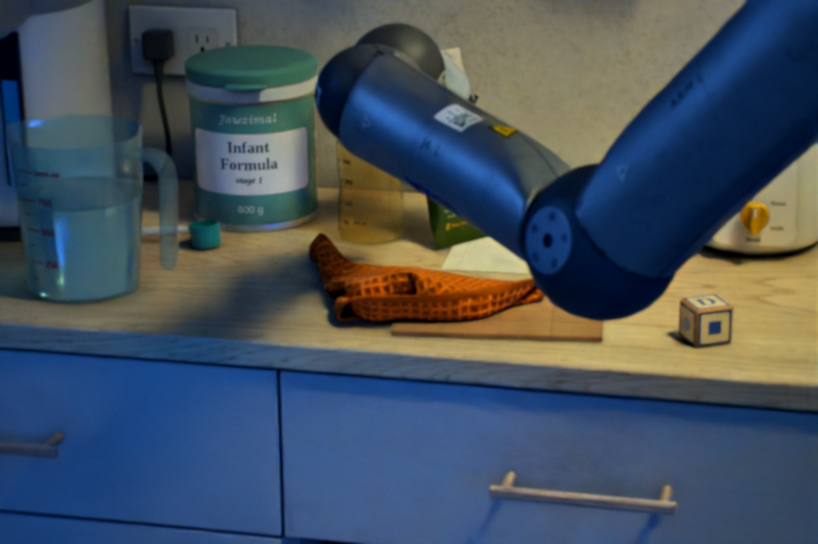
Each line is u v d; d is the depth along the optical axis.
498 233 1.253
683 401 1.559
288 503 1.666
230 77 1.859
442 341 1.617
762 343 1.607
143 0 2.060
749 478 1.562
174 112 2.092
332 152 2.065
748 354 1.584
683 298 1.613
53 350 1.668
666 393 1.551
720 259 1.819
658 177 1.126
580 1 1.953
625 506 1.553
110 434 1.685
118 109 2.106
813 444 1.541
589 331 1.623
